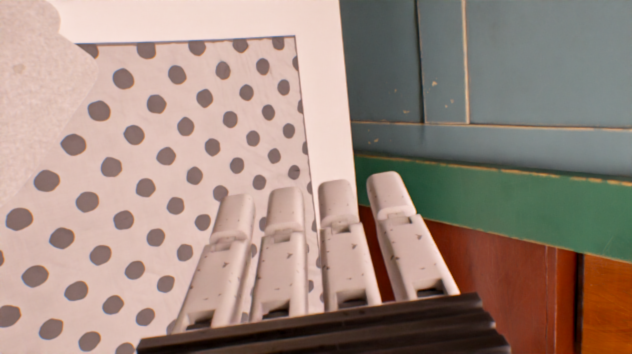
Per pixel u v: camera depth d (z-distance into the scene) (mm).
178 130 634
